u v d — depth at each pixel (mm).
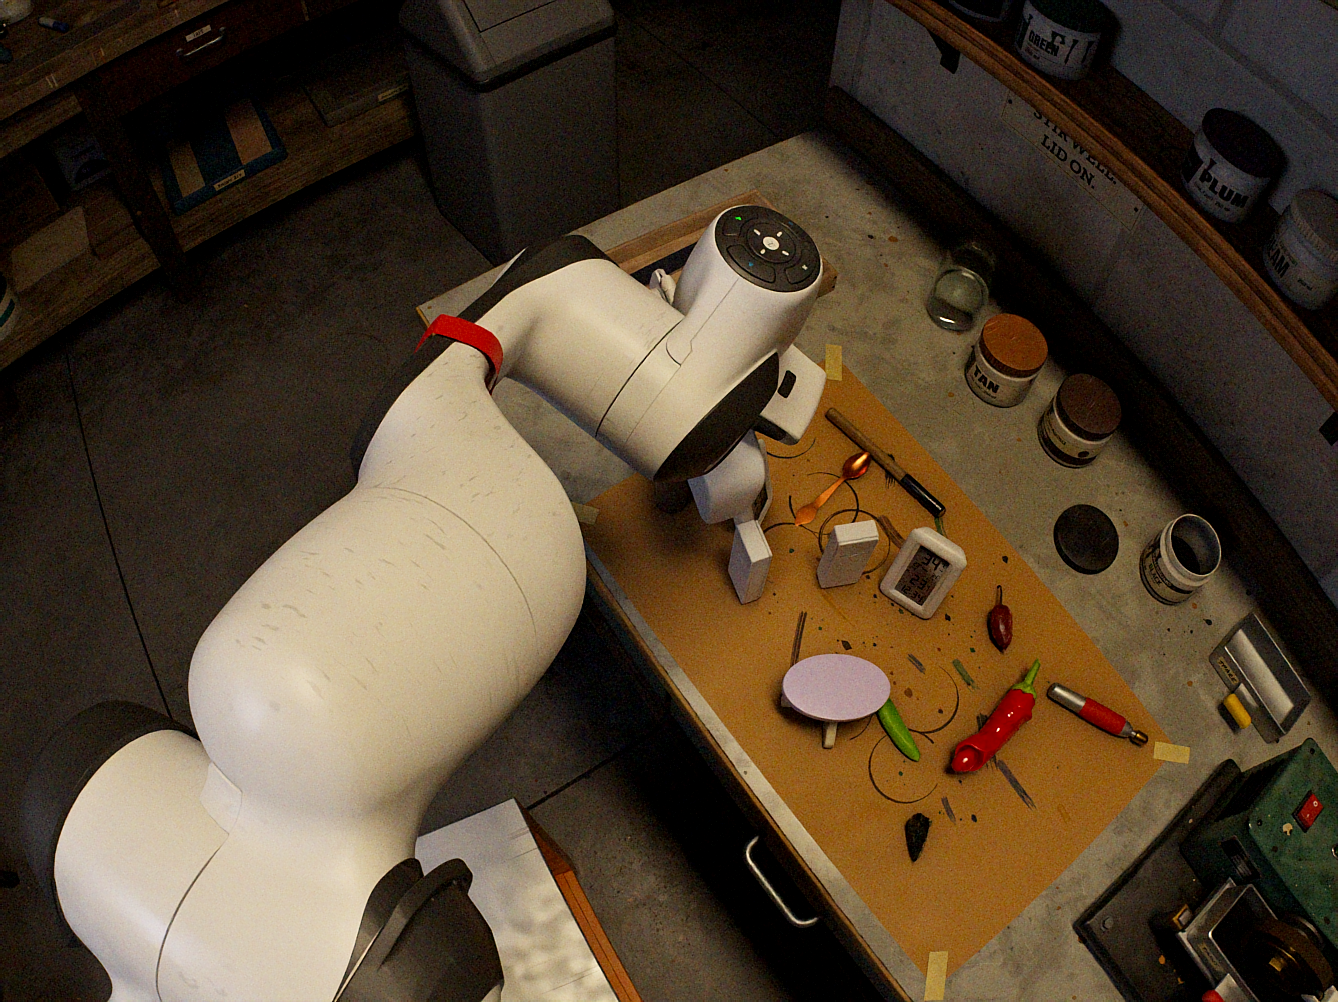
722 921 1493
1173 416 930
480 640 309
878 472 962
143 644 1726
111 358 2100
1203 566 878
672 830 1579
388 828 284
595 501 941
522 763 1637
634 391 530
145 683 1675
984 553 916
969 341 1055
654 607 884
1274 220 667
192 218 2038
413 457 360
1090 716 810
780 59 2711
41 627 1719
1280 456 816
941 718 829
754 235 534
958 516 937
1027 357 950
